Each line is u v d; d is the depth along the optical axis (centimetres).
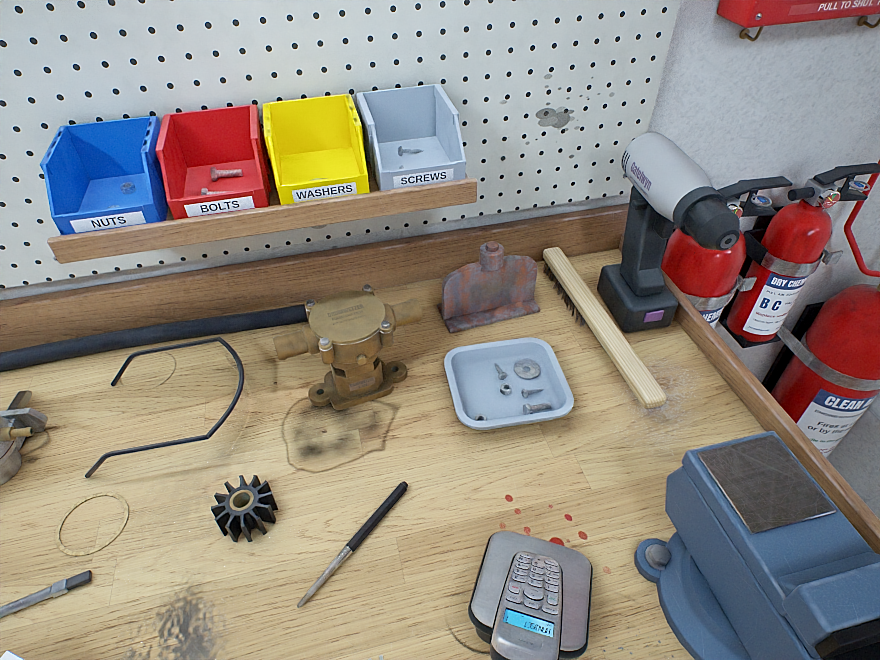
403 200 56.4
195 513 56.7
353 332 58.3
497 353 69.7
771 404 61.4
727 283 82.5
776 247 87.9
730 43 70.6
